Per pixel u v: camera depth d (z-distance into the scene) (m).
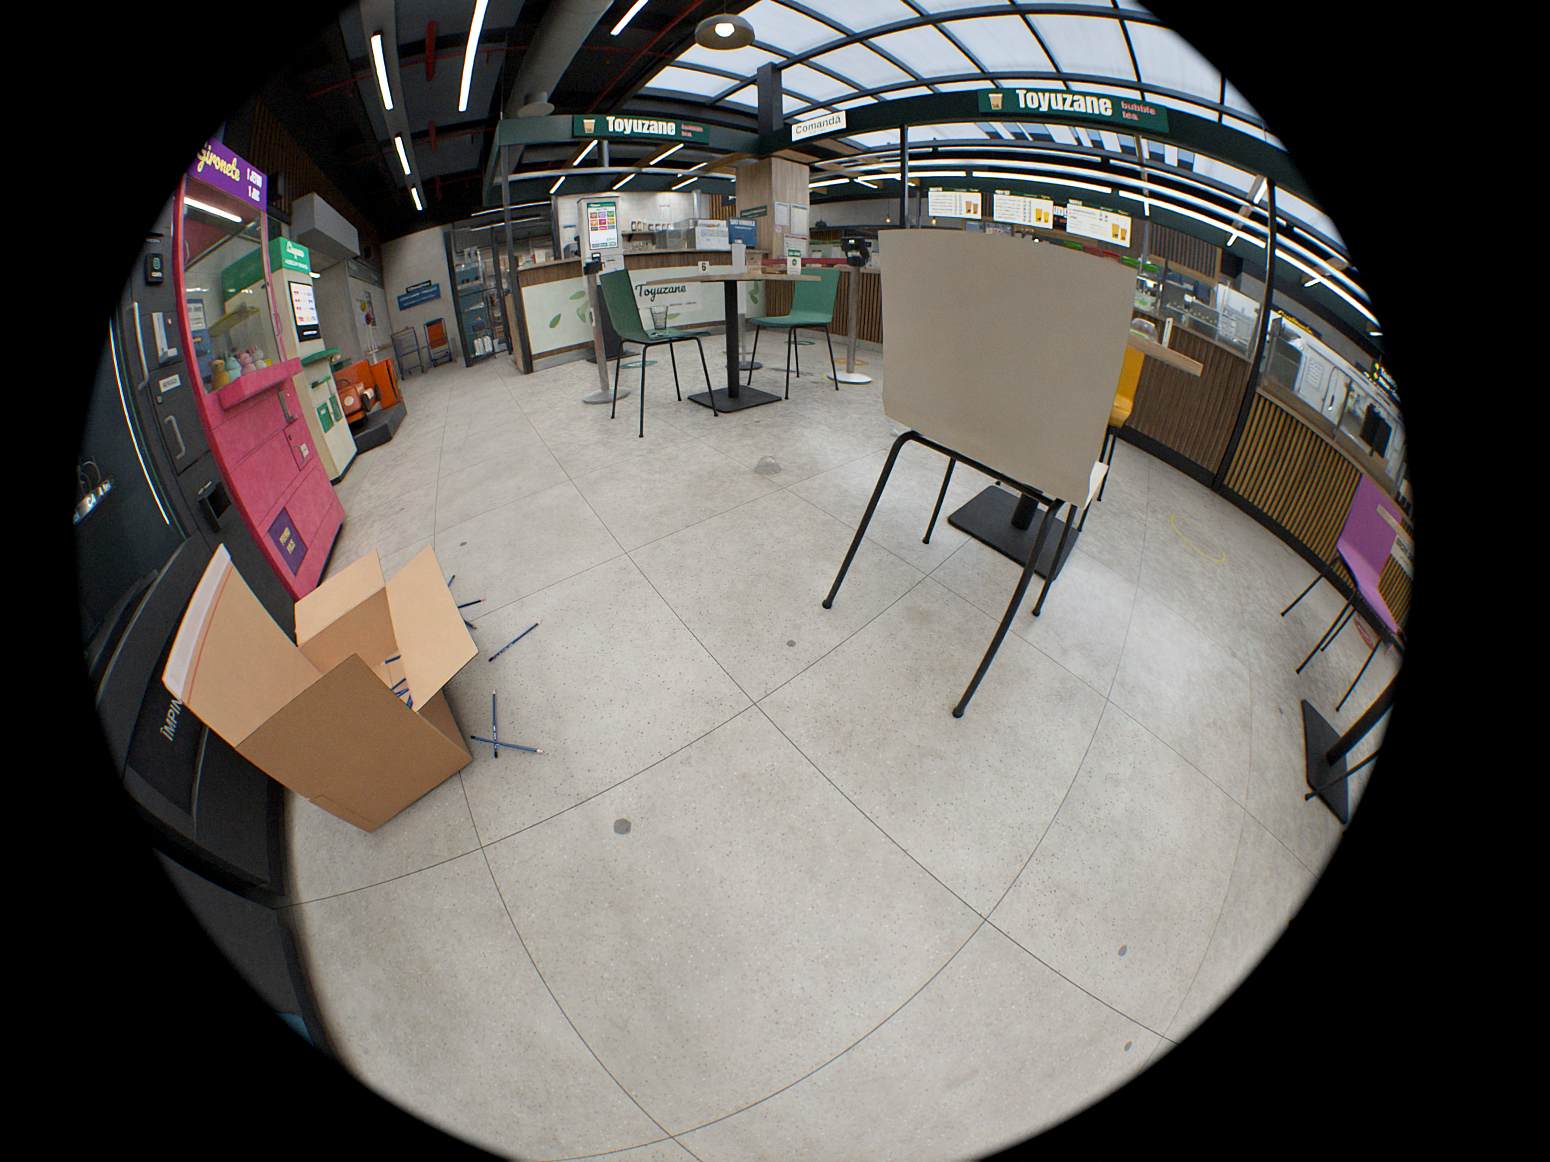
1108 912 0.270
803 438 1.777
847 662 0.810
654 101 3.651
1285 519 0.983
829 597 0.924
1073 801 0.475
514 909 0.379
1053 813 0.470
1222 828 0.256
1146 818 0.382
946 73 2.330
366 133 1.449
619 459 1.644
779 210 4.062
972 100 1.519
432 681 0.510
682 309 4.261
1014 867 0.411
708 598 0.977
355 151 1.856
